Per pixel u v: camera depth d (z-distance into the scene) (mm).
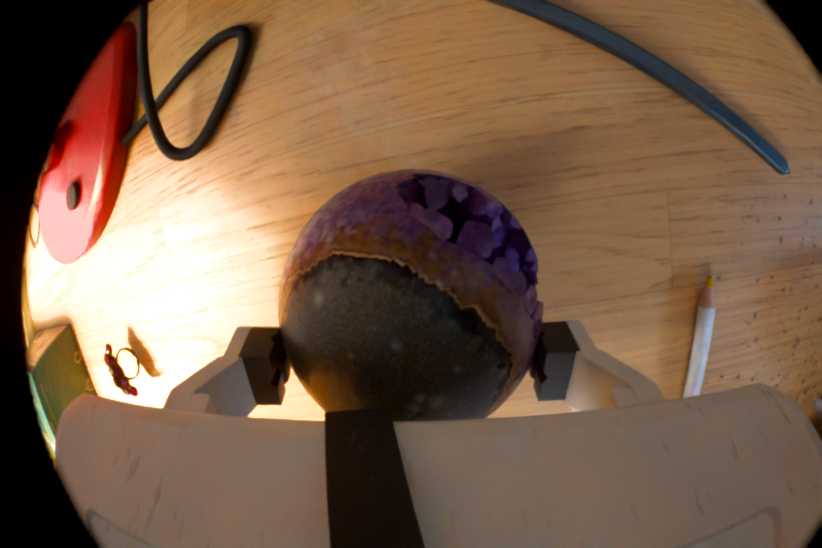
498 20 135
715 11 117
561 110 147
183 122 158
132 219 179
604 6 128
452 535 64
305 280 108
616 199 158
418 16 137
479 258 107
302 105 154
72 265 196
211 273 186
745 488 66
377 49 143
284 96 152
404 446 80
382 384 104
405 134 156
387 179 117
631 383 107
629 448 79
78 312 211
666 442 79
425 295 101
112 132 144
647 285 170
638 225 161
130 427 73
